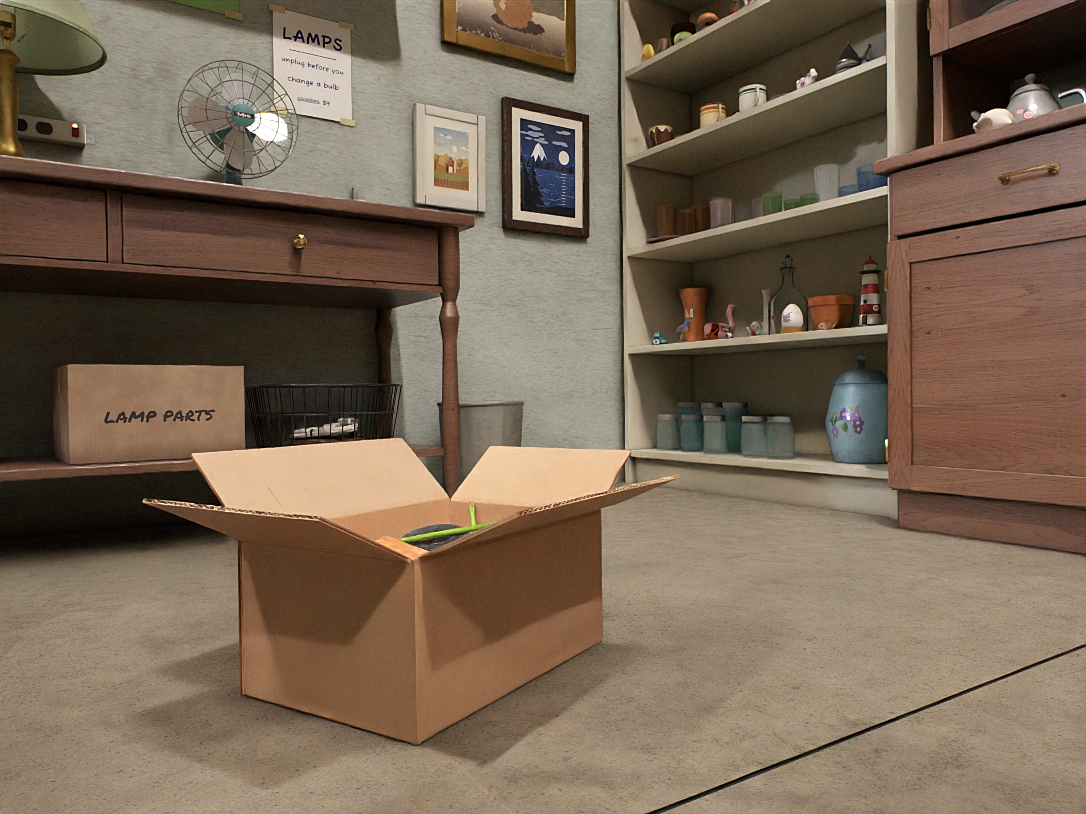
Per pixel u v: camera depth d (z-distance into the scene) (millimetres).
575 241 2774
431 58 2473
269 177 2207
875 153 2344
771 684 872
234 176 2001
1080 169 1491
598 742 732
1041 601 1198
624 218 2819
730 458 2421
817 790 639
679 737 741
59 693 872
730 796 631
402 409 2425
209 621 1146
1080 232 1493
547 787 649
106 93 1990
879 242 2338
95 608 1226
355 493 1029
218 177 2134
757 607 1184
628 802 624
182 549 1699
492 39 2563
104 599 1281
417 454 1940
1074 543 1555
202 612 1195
